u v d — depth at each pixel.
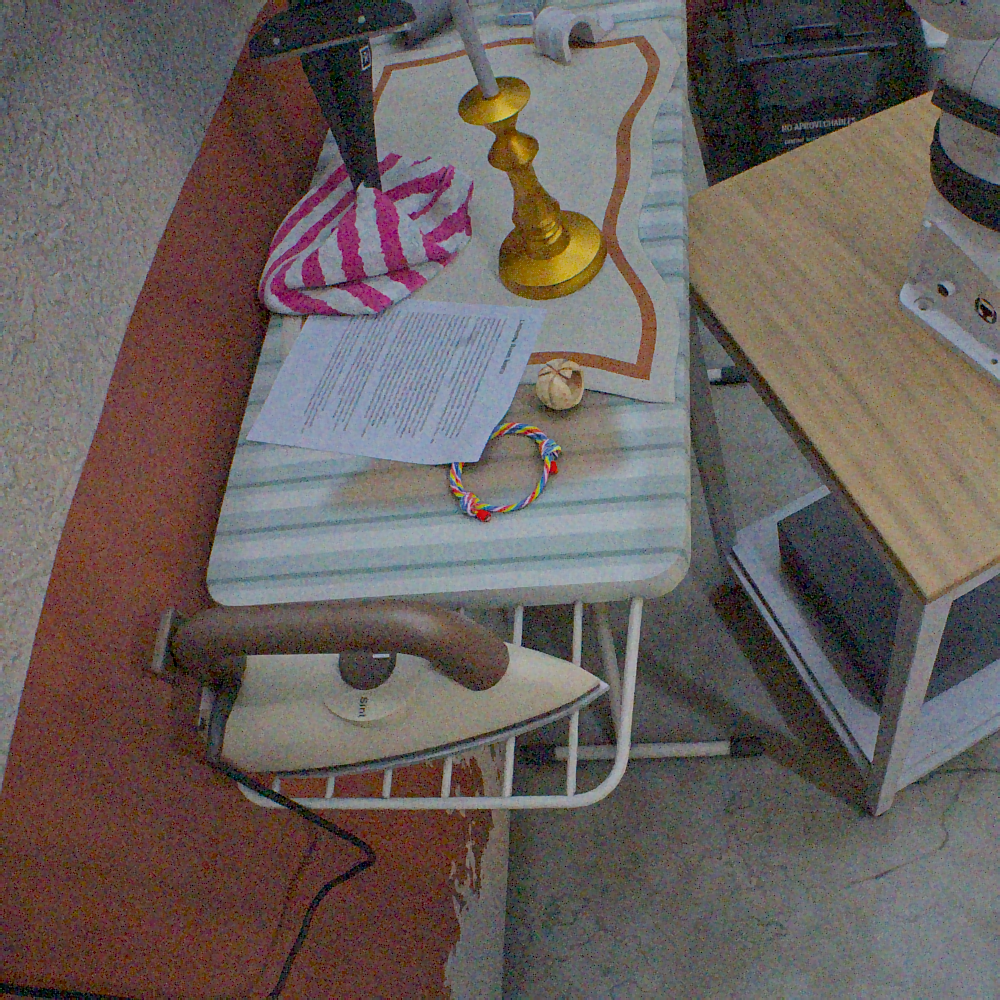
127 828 0.604
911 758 1.255
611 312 0.715
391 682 0.565
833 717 1.310
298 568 0.664
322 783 0.888
